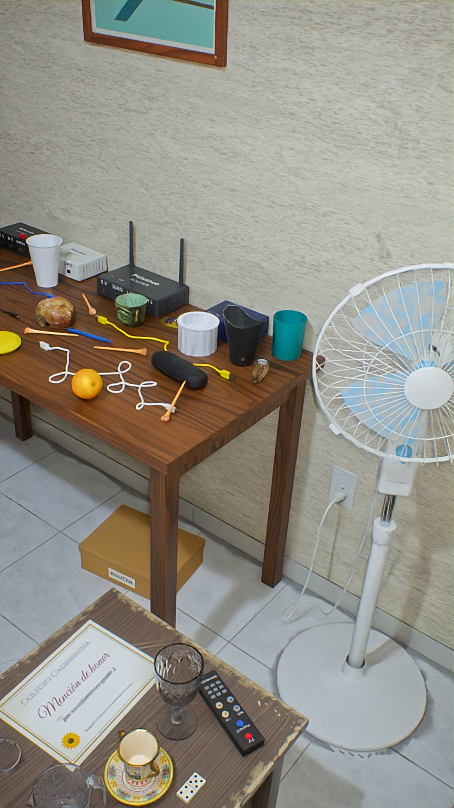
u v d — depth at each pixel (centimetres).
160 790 125.5
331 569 216.4
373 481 194.0
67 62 201.3
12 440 278.2
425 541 191.4
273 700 143.1
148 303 198.6
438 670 202.6
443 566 191.1
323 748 181.8
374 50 150.2
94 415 160.4
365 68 152.7
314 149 166.9
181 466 159.5
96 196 214.7
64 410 162.2
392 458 149.2
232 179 183.6
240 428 173.9
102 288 207.4
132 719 138.2
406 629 206.5
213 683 143.0
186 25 173.4
